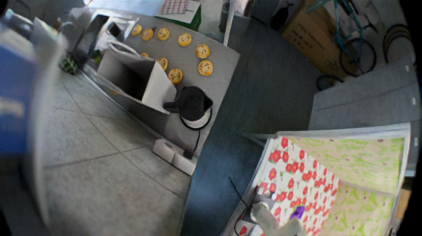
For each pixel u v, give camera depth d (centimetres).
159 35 71.3
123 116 58.0
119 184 17.4
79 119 23.4
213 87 69.7
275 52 162.8
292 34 148.4
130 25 75.4
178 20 86.3
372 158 14.5
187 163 41.4
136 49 72.6
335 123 96.0
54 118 14.0
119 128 40.5
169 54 71.8
